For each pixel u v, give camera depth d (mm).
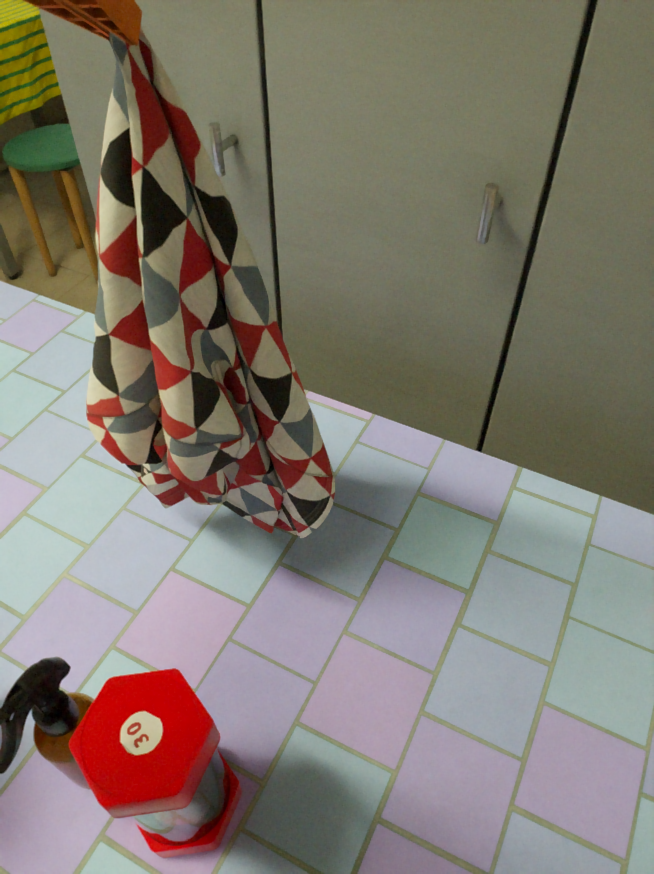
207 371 420
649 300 609
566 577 617
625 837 467
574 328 667
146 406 427
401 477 700
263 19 599
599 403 715
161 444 458
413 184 643
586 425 744
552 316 670
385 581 615
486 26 517
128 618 588
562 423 759
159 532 652
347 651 568
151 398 428
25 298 922
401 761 506
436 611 593
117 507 672
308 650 568
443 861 459
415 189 646
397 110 599
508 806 483
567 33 493
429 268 701
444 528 655
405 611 594
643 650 567
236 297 393
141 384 415
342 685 547
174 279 363
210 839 444
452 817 478
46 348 846
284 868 456
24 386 797
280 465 492
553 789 491
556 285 644
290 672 555
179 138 340
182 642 573
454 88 562
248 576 618
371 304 773
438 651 567
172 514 667
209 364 435
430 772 500
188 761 354
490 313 703
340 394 909
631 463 750
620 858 458
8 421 756
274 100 651
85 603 598
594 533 651
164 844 441
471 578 617
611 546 640
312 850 464
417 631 580
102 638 575
